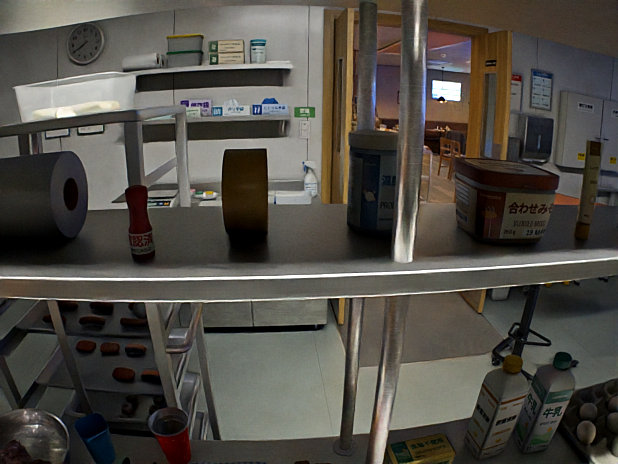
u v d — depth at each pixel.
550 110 2.806
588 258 0.408
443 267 0.388
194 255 0.409
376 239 0.464
